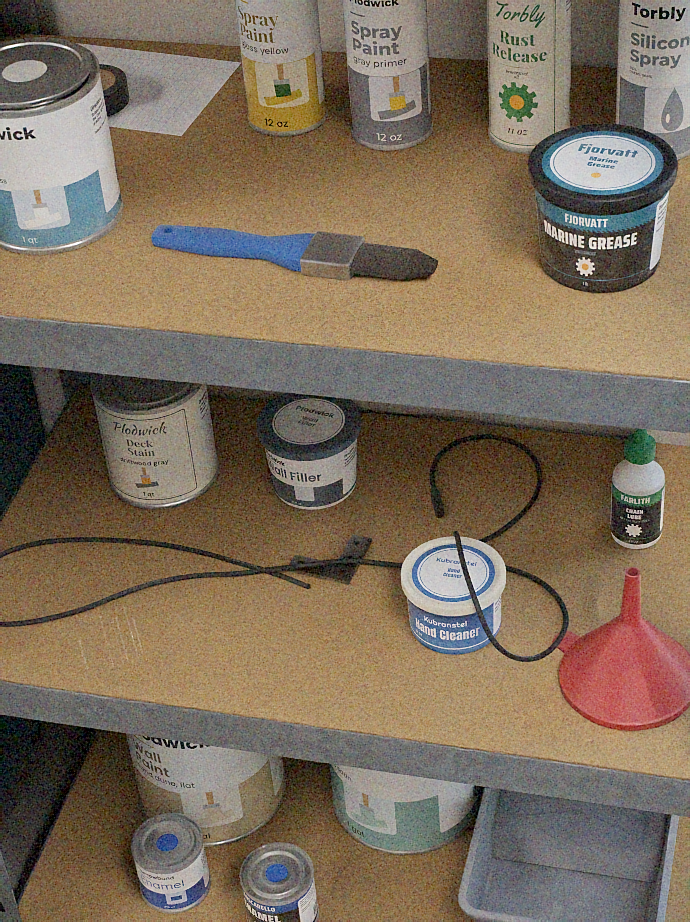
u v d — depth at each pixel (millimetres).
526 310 1268
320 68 1457
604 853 1865
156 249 1358
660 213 1252
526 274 1301
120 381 1702
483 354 1233
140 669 1583
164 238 1350
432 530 1693
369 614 1615
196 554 1690
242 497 1747
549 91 1394
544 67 1379
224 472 1777
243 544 1696
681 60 1350
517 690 1535
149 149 1470
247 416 1841
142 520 1731
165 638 1609
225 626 1616
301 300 1295
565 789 1493
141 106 1524
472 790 1904
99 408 1692
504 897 1853
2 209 1345
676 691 1498
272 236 1340
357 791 1865
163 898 1854
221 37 1614
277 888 1801
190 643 1603
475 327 1257
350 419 1704
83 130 1317
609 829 1877
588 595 1615
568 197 1224
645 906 1834
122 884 1901
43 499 1764
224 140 1473
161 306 1301
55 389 1941
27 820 2102
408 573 1564
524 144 1422
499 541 1676
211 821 1905
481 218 1360
